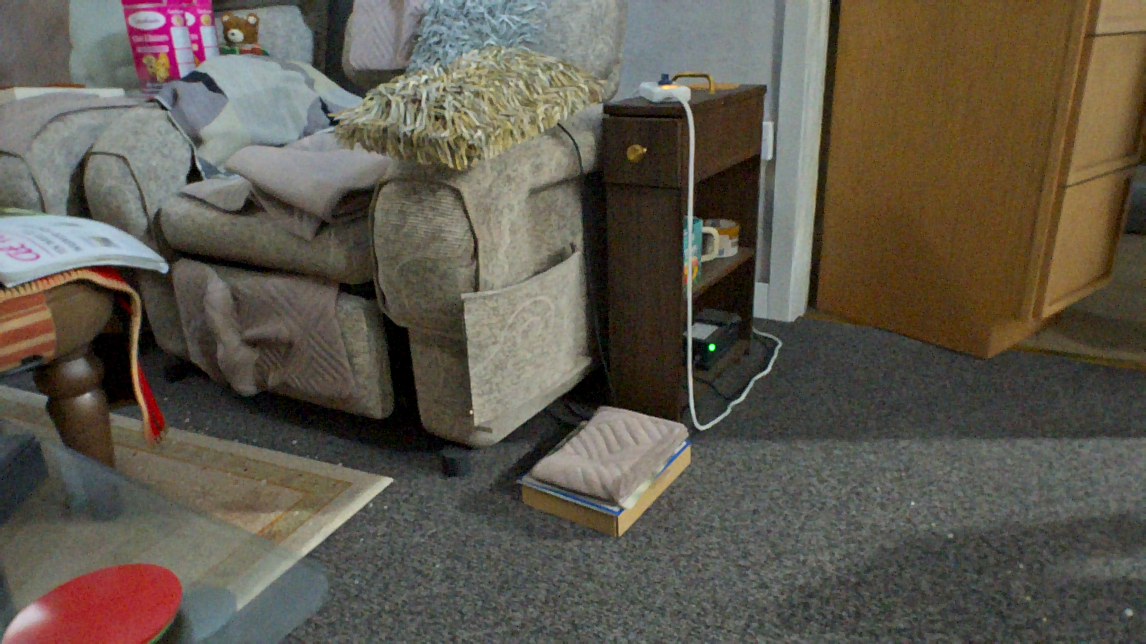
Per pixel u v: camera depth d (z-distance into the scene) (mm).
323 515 1245
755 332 1910
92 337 1108
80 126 1700
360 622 1027
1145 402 1510
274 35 2177
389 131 1075
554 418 1537
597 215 1482
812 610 1017
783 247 1908
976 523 1176
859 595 1040
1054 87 1480
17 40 2843
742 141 1494
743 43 1816
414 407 1603
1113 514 1185
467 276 1152
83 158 1695
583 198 1308
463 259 1142
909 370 1682
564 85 1198
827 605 1025
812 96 1800
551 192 1341
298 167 1324
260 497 1300
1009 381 1616
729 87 1469
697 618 1011
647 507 1245
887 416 1496
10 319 982
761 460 1364
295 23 2188
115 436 1518
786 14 1732
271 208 1341
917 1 1646
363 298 1323
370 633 1008
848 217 1901
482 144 1034
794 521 1197
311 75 1772
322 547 1179
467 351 1166
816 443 1411
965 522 1179
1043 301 1593
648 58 1951
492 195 1136
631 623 1007
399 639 996
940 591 1042
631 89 2002
